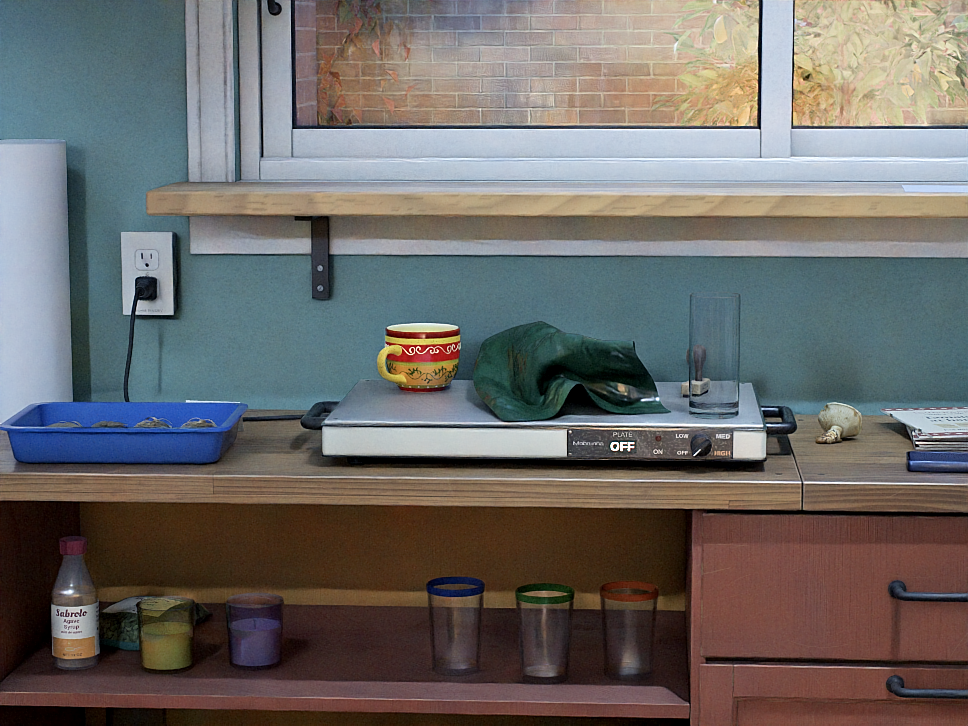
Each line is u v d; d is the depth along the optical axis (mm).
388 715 3314
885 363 3206
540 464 2847
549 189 3055
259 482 2782
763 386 3222
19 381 3137
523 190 3037
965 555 2750
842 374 3212
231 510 3290
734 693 2794
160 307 3229
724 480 2743
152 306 3230
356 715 3318
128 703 2855
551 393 2876
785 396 3222
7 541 2936
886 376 3208
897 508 2730
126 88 3231
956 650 2766
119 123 3239
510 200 3013
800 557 2765
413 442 2816
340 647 3068
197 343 3273
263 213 3039
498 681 2905
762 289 3204
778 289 3203
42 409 3018
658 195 2998
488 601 3281
